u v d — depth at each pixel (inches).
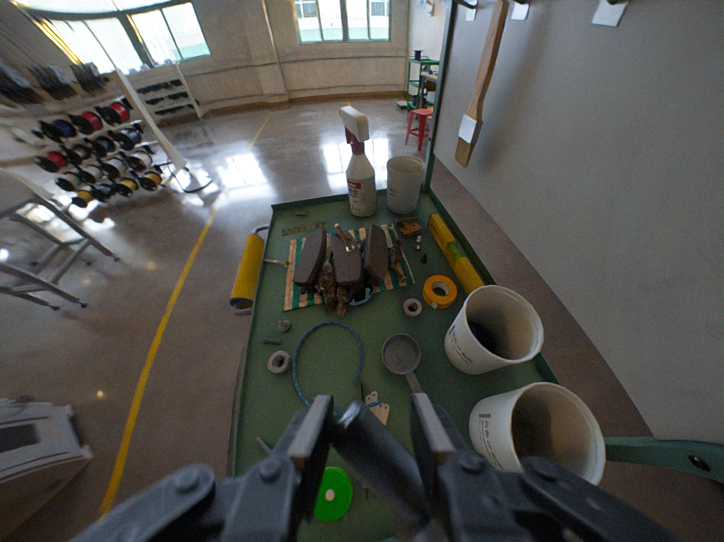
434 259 16.59
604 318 7.06
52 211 41.30
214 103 175.37
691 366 4.42
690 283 4.42
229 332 45.96
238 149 116.43
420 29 147.35
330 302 13.44
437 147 17.93
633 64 4.57
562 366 41.12
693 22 3.30
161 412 34.49
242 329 46.54
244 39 147.16
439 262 16.39
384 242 16.58
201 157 111.27
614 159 5.88
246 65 161.24
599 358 41.70
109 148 68.73
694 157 3.89
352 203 19.06
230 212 75.80
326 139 122.96
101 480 25.96
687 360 4.53
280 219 19.85
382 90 204.35
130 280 54.80
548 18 6.45
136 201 83.23
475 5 9.60
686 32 3.40
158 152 121.82
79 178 69.23
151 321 46.80
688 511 23.74
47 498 24.18
